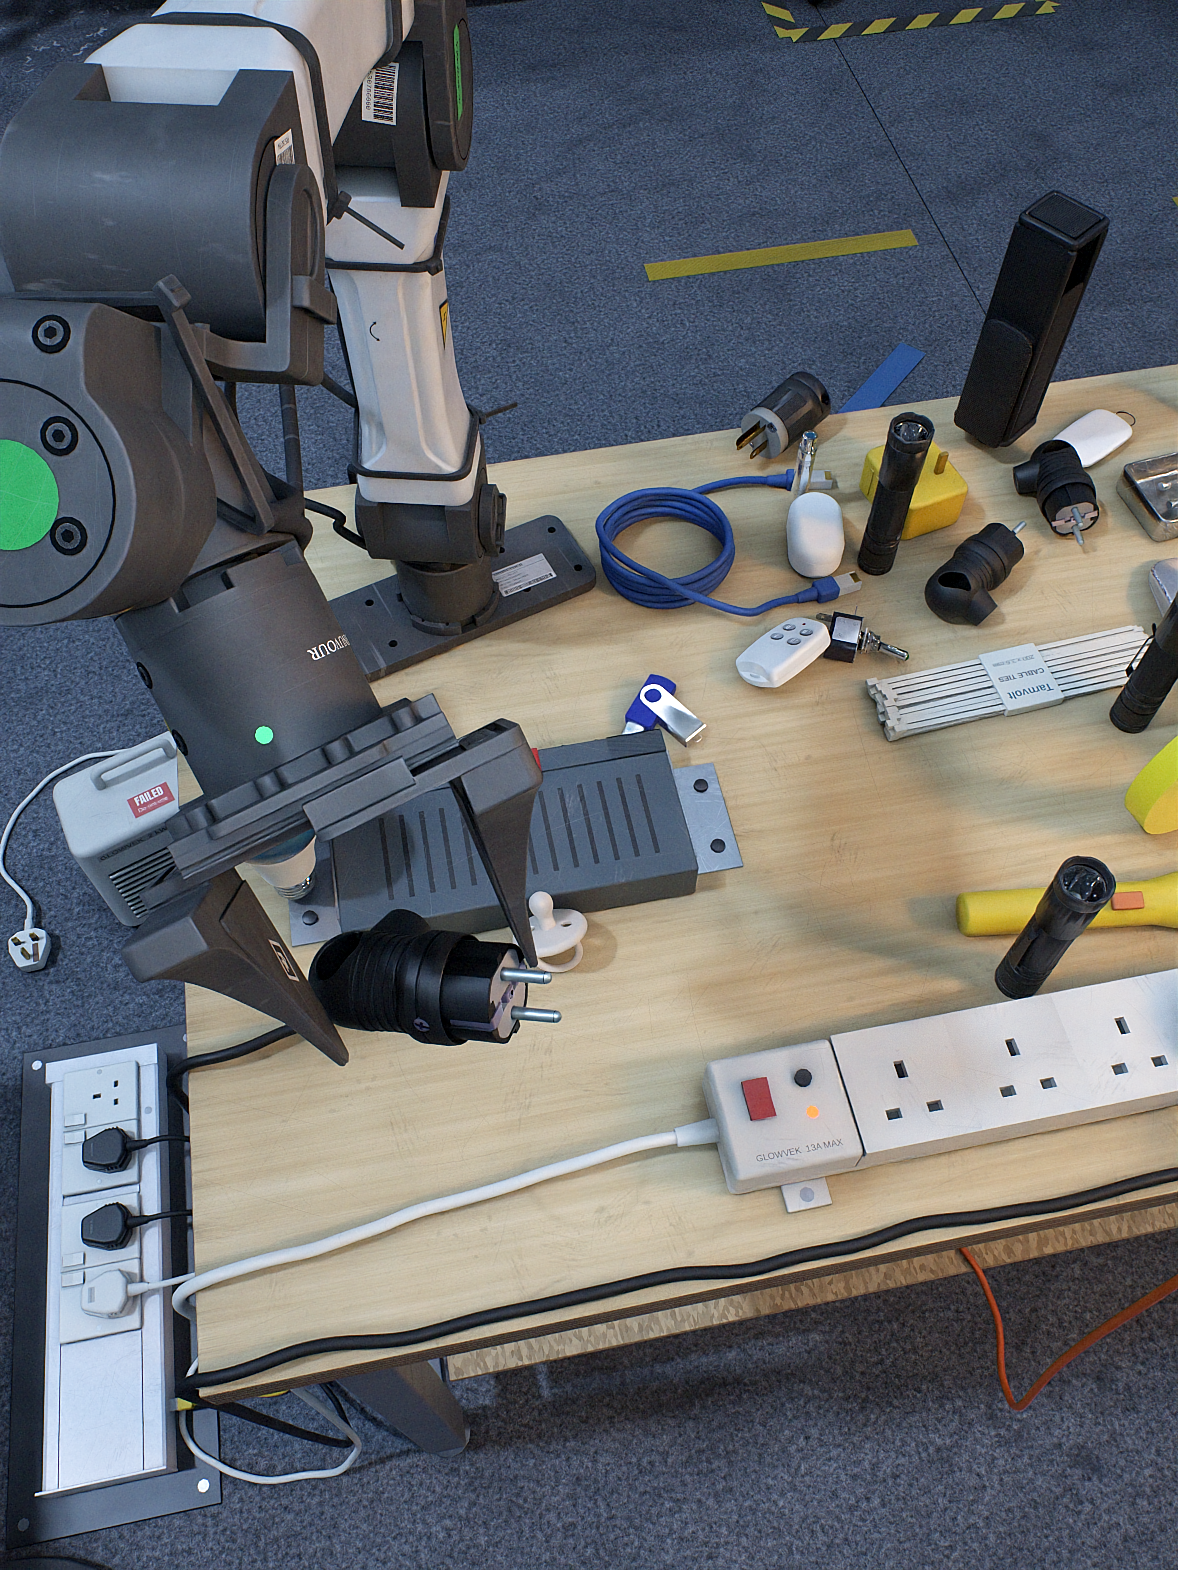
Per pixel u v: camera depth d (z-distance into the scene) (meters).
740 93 2.697
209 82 0.358
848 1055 0.682
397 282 0.610
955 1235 0.667
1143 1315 1.429
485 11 2.875
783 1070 0.678
